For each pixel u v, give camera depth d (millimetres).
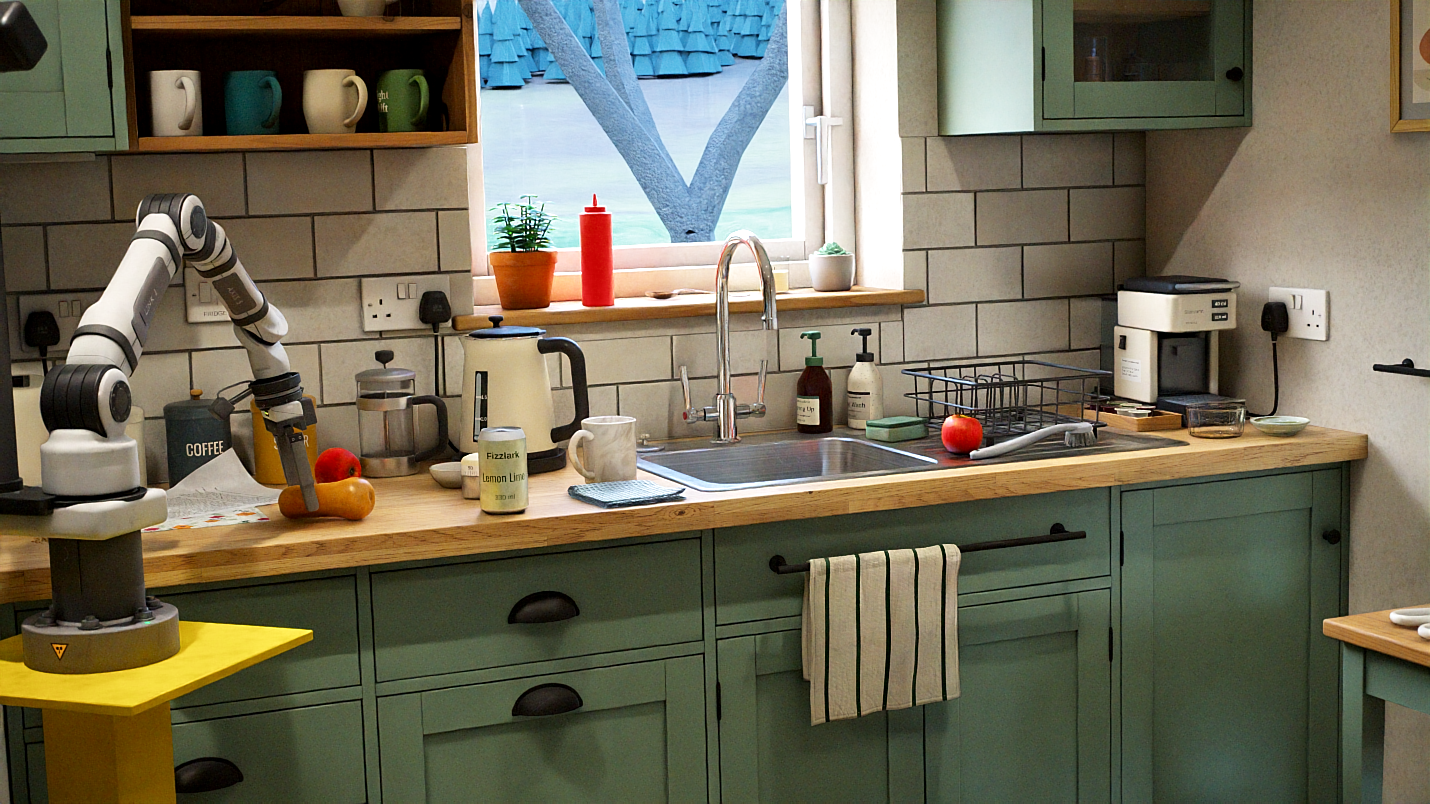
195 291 3023
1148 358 3434
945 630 2900
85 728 2171
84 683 2089
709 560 2801
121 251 2982
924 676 2903
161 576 2455
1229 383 3533
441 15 2989
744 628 2834
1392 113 3080
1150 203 3711
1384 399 3170
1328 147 3247
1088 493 3050
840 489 2828
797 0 3634
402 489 2918
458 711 2672
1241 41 3393
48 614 2165
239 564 2492
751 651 2842
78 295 2955
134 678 2104
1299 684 3266
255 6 2867
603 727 2767
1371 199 3163
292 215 3085
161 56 2978
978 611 2991
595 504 2734
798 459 3309
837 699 2845
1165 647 3147
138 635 2148
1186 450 3091
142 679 2099
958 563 2900
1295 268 3345
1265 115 3388
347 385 3143
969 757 3019
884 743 2955
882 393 3426
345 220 3114
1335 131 3229
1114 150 3682
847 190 3665
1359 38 3161
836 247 3546
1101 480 3009
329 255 3109
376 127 3121
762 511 2782
